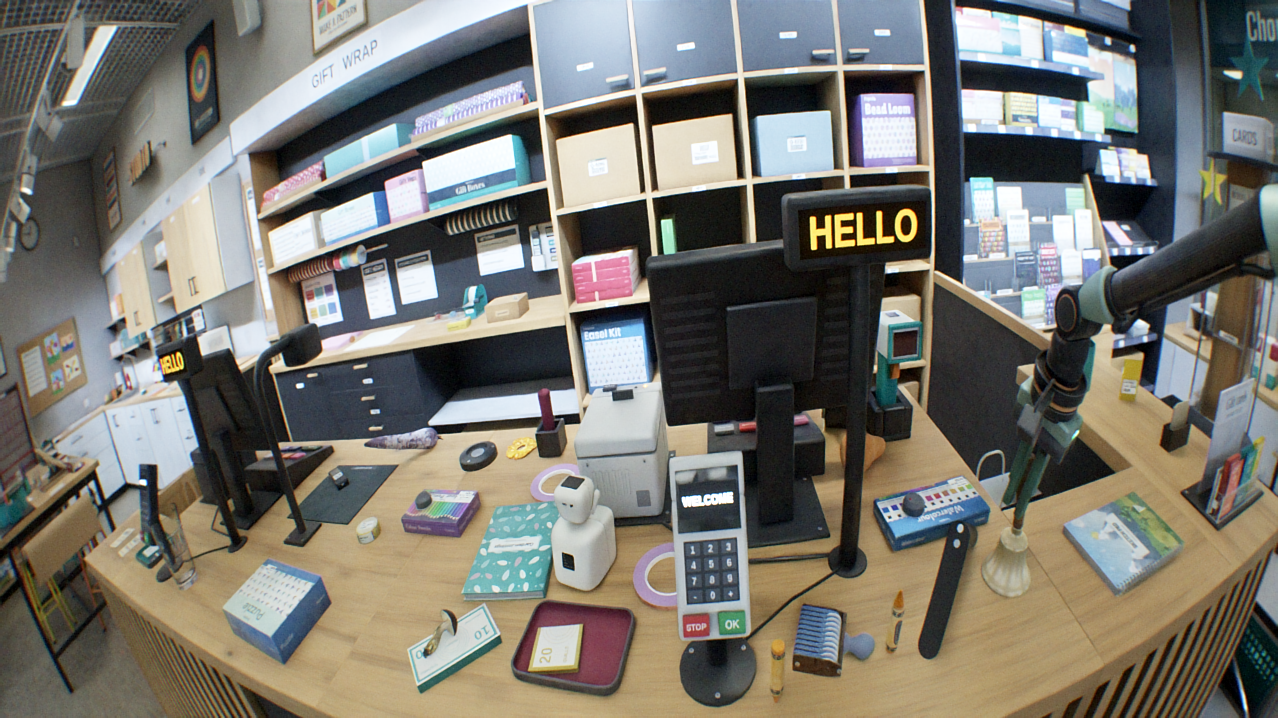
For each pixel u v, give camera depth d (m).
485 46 2.273
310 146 2.524
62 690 0.892
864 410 0.555
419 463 1.084
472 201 2.264
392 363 2.406
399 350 2.357
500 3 1.862
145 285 2.681
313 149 2.528
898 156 1.966
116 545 0.753
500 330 2.264
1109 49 1.773
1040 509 0.588
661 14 1.829
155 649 0.671
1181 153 1.806
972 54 1.814
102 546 0.739
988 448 1.547
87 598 1.604
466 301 2.522
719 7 1.798
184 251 2.524
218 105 2.511
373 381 2.453
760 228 2.436
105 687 1.096
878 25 1.732
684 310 0.662
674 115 2.325
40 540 0.907
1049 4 1.801
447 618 0.593
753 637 0.555
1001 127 1.851
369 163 2.252
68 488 1.216
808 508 0.741
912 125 1.920
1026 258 2.022
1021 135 1.964
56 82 1.375
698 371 0.712
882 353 0.819
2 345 1.488
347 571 0.738
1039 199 2.081
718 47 1.846
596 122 2.370
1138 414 0.679
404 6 2.283
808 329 0.653
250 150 2.249
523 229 2.560
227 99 2.494
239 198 2.673
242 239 2.724
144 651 0.725
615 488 0.787
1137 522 0.459
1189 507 0.428
